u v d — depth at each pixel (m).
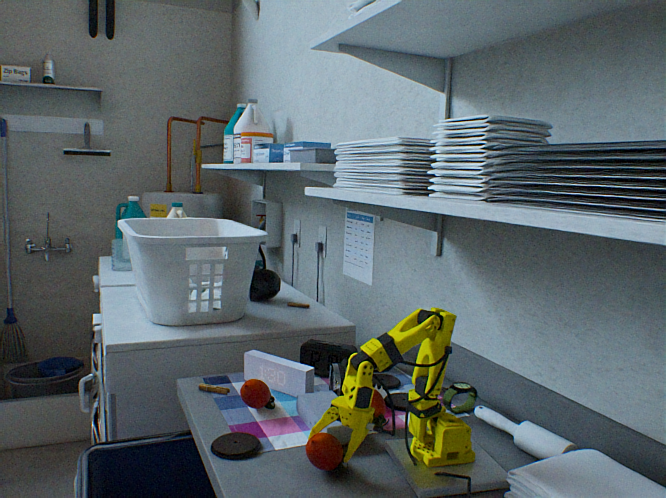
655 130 0.831
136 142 3.212
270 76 2.627
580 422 0.952
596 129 0.933
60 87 2.865
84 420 2.722
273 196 2.619
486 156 0.865
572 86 0.978
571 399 0.991
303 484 0.846
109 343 1.300
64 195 3.095
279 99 2.508
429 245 1.416
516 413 1.102
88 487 1.004
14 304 3.067
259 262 2.448
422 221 1.347
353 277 1.831
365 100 1.726
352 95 1.810
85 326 3.242
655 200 0.561
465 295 1.282
